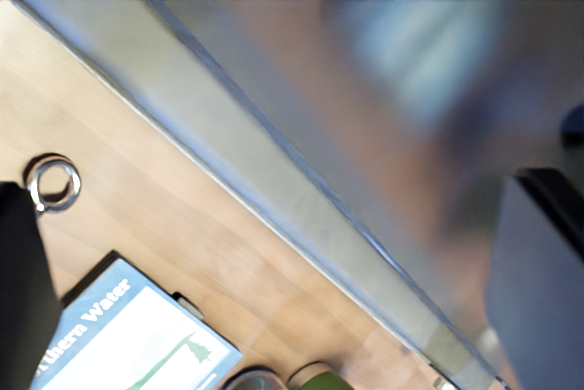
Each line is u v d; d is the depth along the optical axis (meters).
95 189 0.417
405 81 0.116
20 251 0.091
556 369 0.082
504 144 0.108
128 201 0.436
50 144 0.385
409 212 0.220
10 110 0.361
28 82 0.361
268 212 0.374
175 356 0.513
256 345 0.592
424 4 0.086
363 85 0.136
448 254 0.235
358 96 0.146
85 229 0.426
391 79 0.121
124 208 0.437
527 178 0.095
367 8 0.101
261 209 0.372
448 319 0.462
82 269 0.438
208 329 0.523
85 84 0.381
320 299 0.621
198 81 0.303
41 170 0.373
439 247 0.236
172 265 0.486
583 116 0.081
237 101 0.322
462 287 0.279
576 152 0.091
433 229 0.215
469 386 0.667
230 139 0.330
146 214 0.450
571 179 0.100
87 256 0.436
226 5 0.162
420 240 0.254
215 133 0.322
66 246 0.422
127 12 0.267
